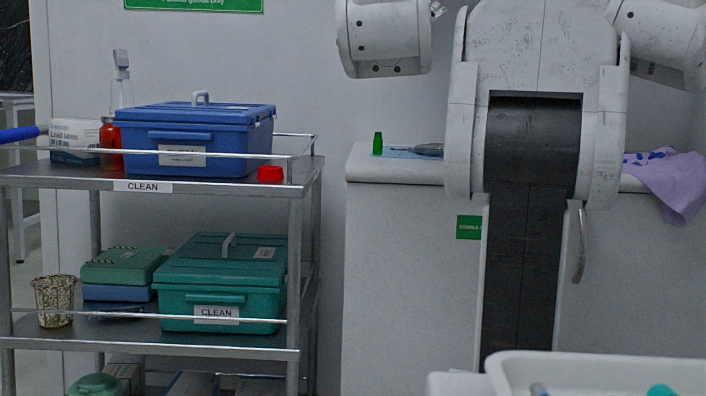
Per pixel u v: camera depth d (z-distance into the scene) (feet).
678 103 5.736
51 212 6.116
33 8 5.809
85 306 5.012
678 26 2.678
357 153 5.054
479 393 1.340
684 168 4.504
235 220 6.081
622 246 4.534
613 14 2.802
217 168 4.333
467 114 2.907
